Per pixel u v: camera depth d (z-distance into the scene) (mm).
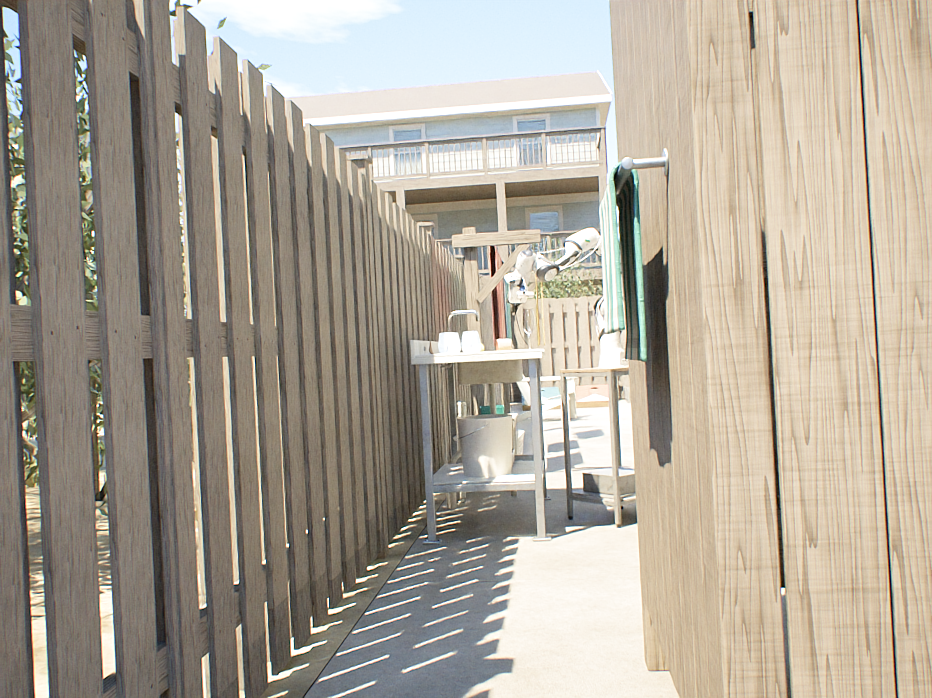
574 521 4778
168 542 1888
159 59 1948
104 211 1683
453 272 7827
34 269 1460
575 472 6660
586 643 2798
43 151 1488
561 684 2467
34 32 1480
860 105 1263
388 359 4516
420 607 3295
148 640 1768
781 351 1272
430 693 2451
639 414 2348
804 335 1269
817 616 1265
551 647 2777
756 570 1276
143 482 1783
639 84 1941
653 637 2527
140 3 1898
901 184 1256
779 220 1274
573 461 7314
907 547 1253
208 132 2232
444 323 6965
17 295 3309
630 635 2853
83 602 1537
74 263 1567
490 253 6709
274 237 2774
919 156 1254
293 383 2845
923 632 1250
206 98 2230
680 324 1518
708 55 1287
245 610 2324
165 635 1914
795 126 1272
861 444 1260
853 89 1264
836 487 1263
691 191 1332
